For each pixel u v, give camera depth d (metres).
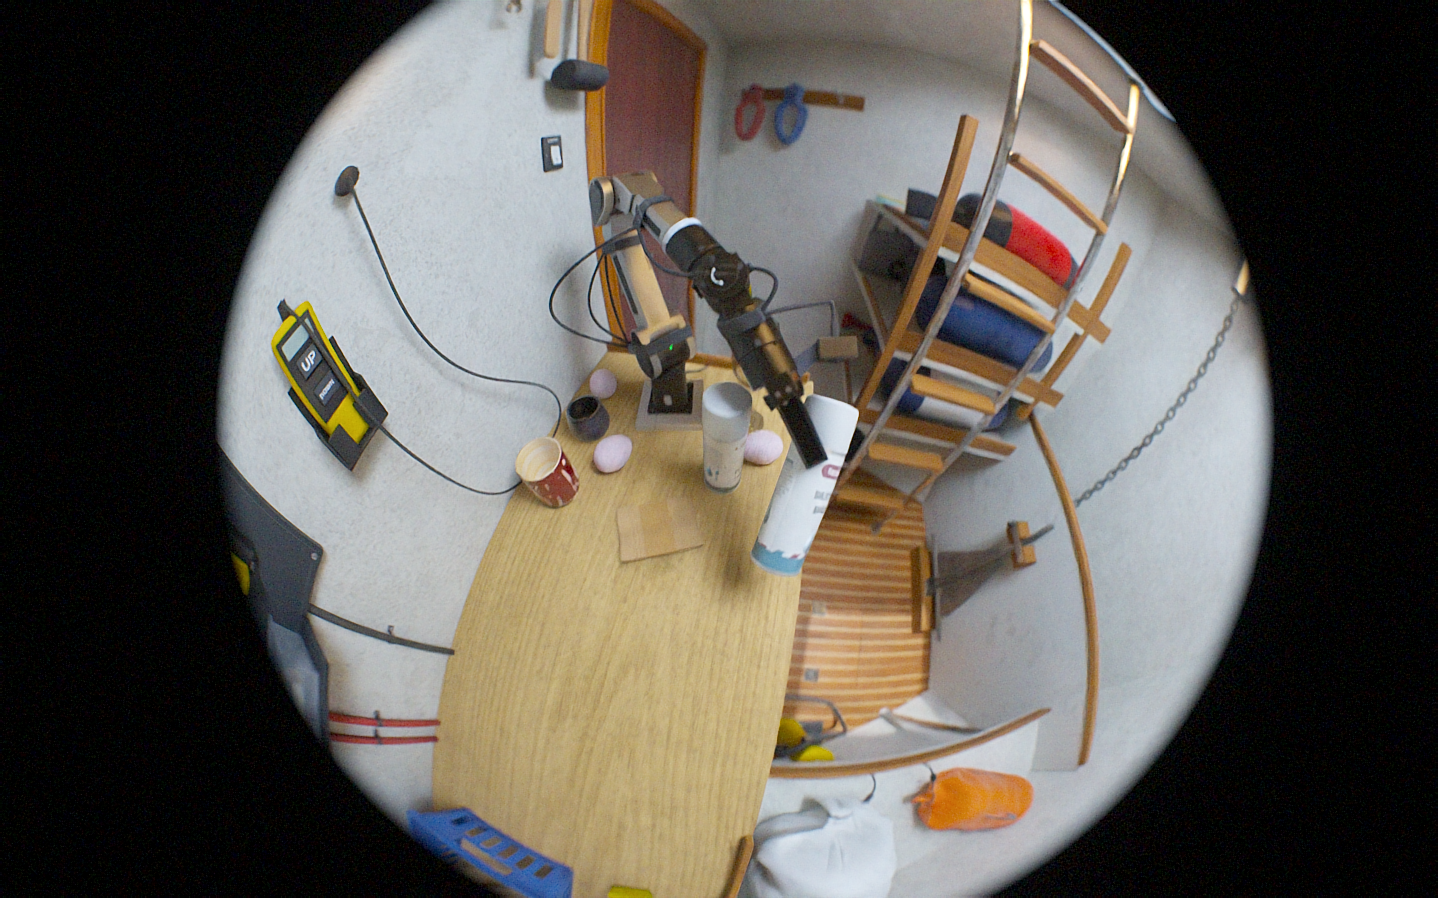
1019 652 0.511
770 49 0.585
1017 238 0.405
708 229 1.317
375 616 0.125
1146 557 0.291
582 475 0.499
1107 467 0.572
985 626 0.717
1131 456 0.386
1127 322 0.456
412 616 0.192
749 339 0.304
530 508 0.442
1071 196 0.212
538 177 0.305
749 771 0.228
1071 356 0.508
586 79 0.206
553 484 0.402
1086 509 0.643
